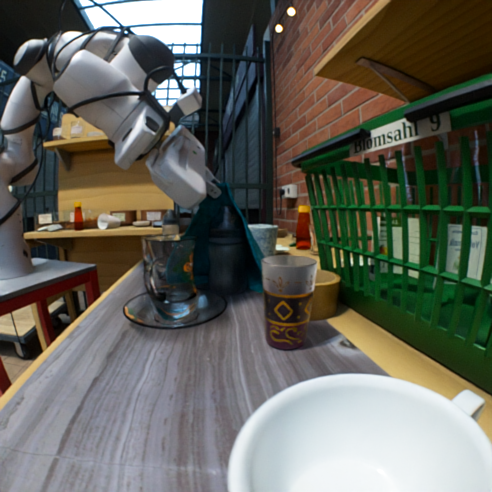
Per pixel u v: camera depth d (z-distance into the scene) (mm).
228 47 3814
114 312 298
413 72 352
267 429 75
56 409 117
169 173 284
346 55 349
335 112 862
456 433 52
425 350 183
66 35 344
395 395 83
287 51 1263
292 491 68
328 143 268
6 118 421
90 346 209
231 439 118
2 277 477
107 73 239
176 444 111
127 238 1596
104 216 1214
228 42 3648
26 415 102
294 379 178
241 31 3317
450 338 154
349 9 615
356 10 579
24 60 335
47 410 114
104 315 286
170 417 134
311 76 1016
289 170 1418
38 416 105
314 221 390
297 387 90
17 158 499
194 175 322
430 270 173
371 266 337
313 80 1002
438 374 153
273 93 1617
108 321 270
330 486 68
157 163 286
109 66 245
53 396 129
